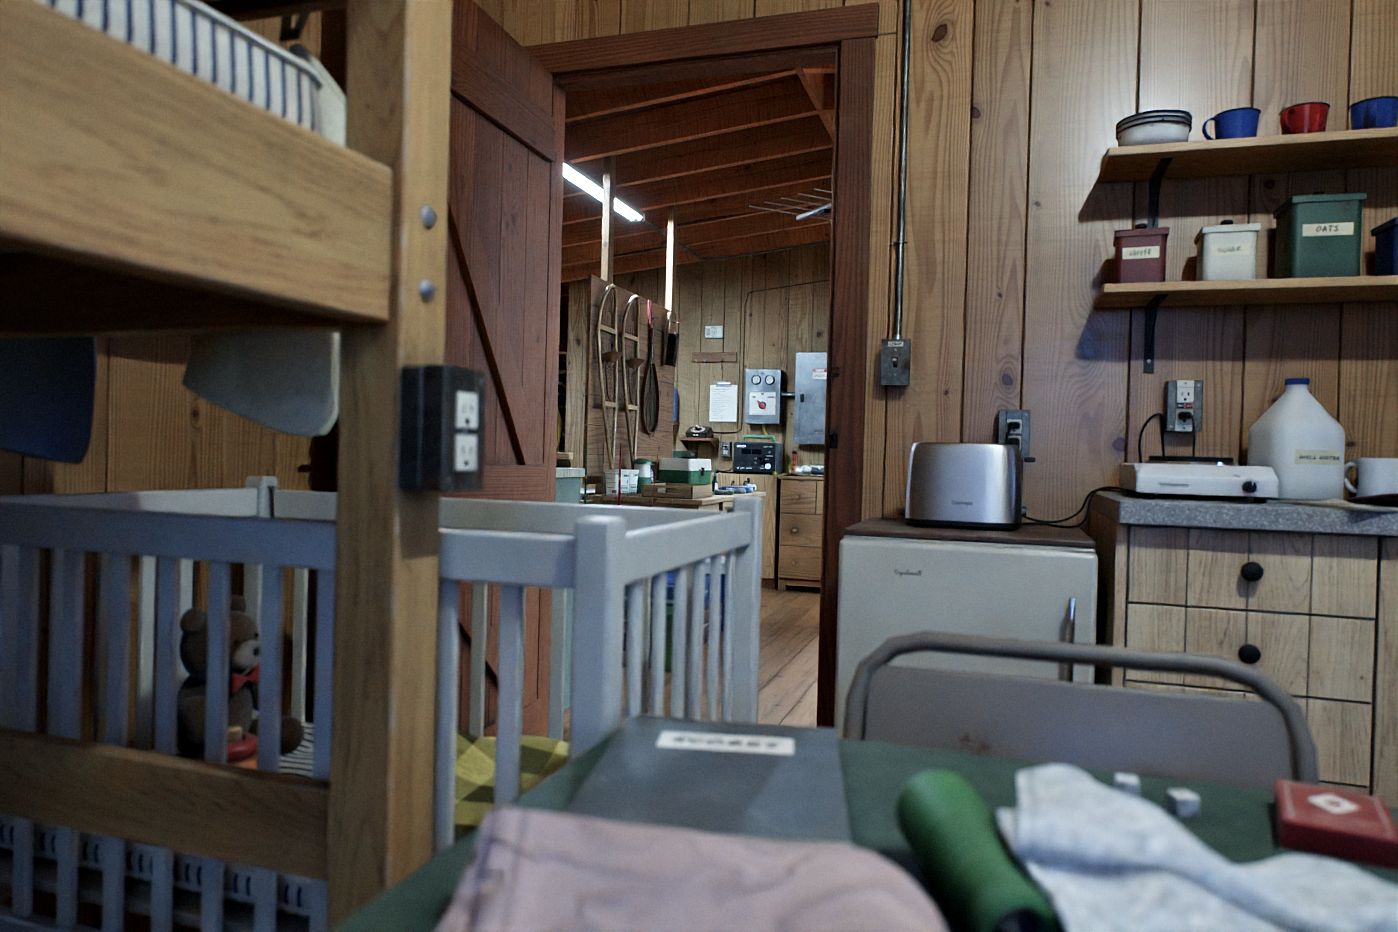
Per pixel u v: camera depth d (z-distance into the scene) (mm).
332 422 1030
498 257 2296
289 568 1887
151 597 1459
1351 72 1996
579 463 7452
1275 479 1687
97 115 562
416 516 862
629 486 4474
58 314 992
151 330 953
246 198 674
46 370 1172
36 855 1177
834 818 623
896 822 641
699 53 2437
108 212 571
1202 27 2085
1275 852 609
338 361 987
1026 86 2201
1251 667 888
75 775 985
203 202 638
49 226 536
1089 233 2158
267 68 754
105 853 1068
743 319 7020
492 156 2253
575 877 471
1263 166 1993
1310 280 1837
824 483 2358
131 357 1531
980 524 1907
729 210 5804
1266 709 873
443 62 882
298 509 1639
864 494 2322
